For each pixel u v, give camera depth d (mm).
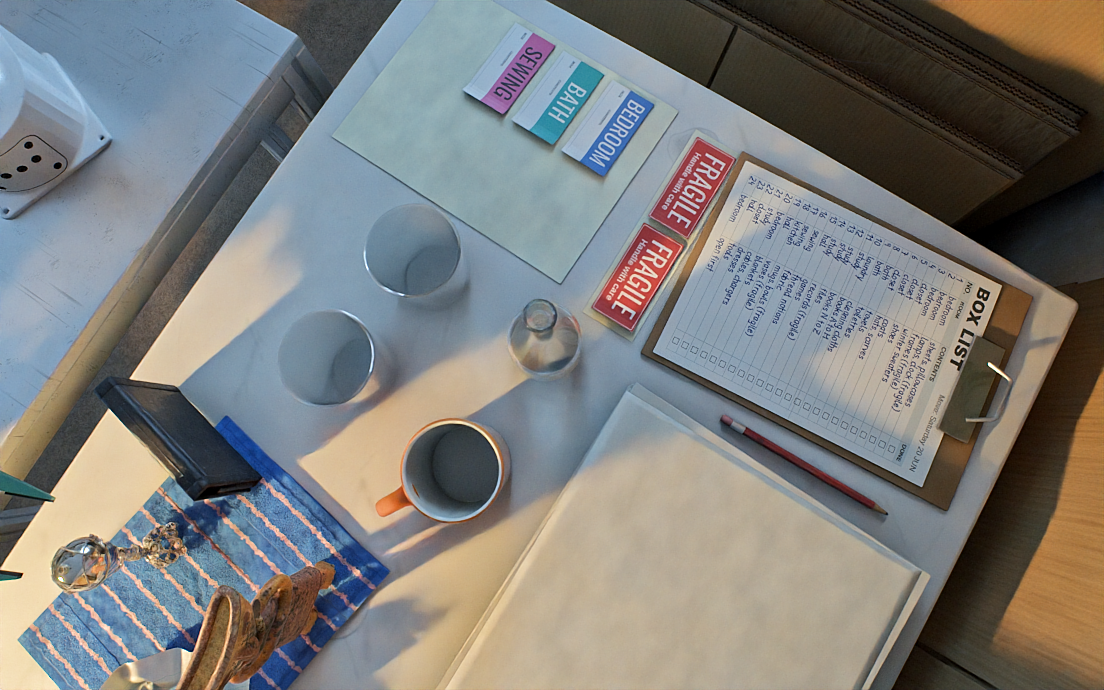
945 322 563
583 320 570
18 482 464
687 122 600
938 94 738
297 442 555
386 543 541
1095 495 512
